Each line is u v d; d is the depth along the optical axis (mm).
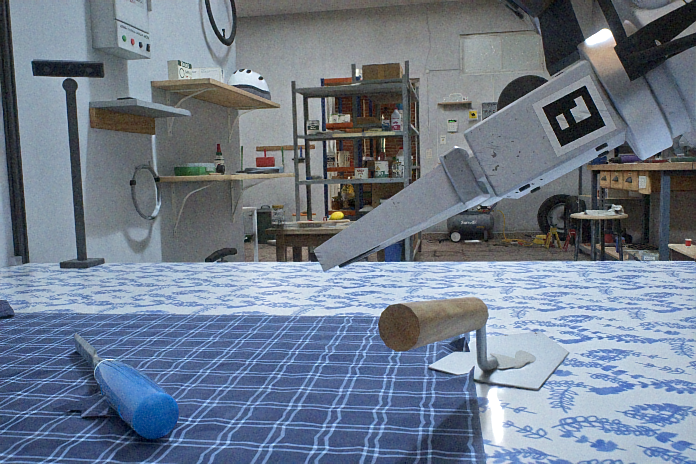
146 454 362
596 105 280
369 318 681
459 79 7321
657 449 352
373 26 7439
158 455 360
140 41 1809
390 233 338
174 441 379
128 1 1745
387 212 338
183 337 623
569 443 363
